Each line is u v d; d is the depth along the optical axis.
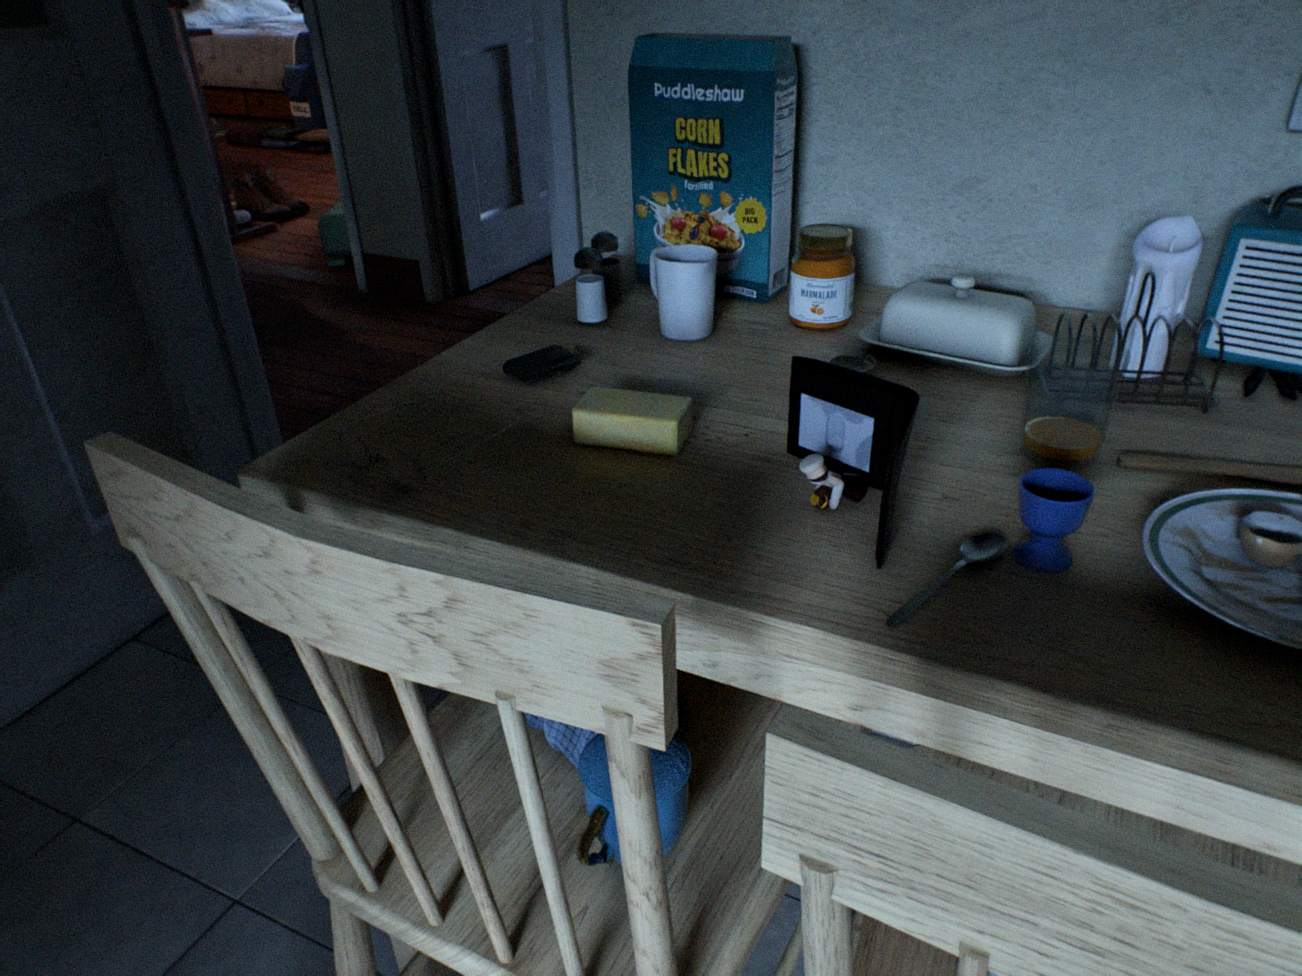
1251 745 0.546
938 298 1.010
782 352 1.057
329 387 2.866
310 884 1.374
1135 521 0.746
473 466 0.855
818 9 1.131
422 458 0.870
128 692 1.735
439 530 0.770
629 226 1.375
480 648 0.503
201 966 1.273
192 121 1.813
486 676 0.512
